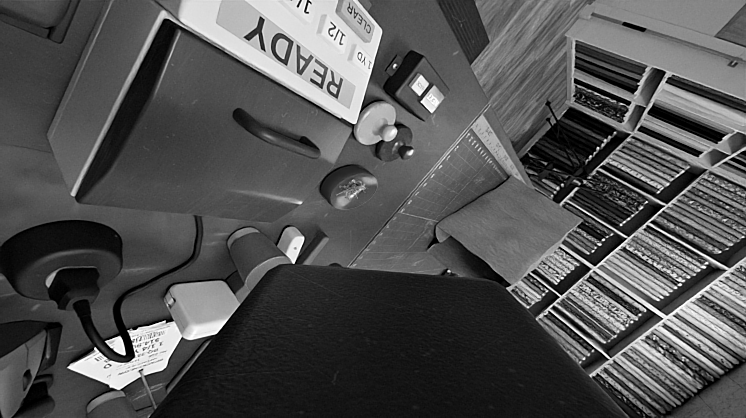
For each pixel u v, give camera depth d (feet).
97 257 0.939
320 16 0.710
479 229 2.971
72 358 1.310
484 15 6.017
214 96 0.589
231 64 0.583
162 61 0.510
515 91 9.033
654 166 10.794
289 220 1.583
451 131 1.984
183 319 1.273
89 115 0.627
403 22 1.184
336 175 1.502
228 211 0.853
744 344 9.316
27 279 0.855
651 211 11.406
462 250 3.432
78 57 0.691
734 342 9.402
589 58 8.980
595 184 11.584
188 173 0.661
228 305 1.436
